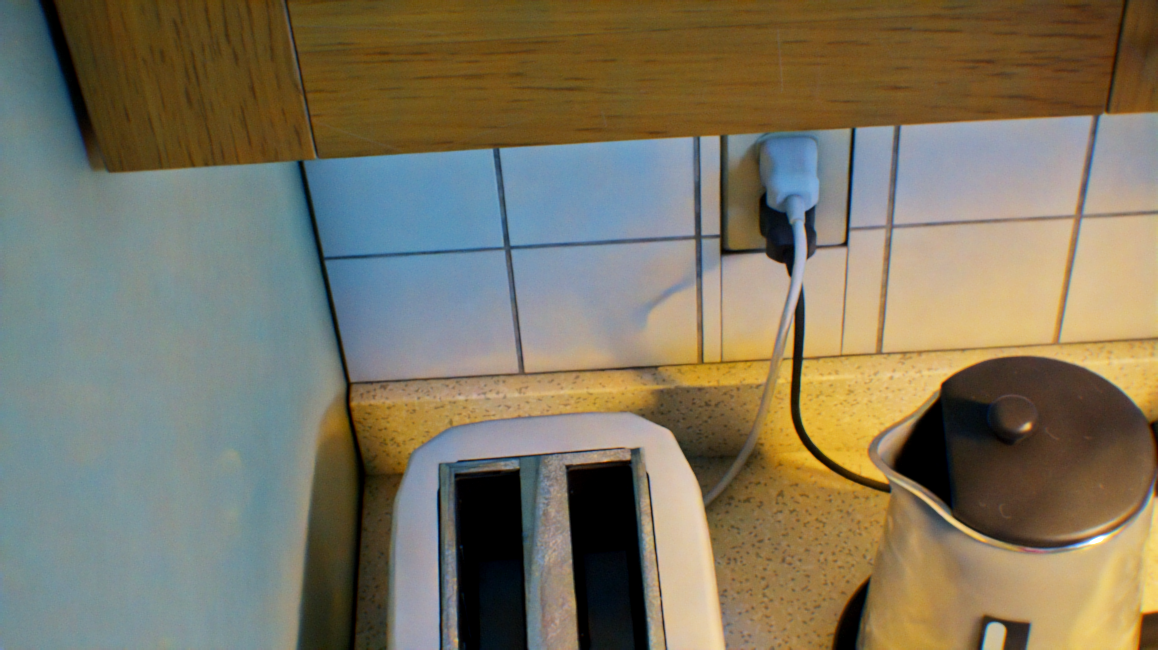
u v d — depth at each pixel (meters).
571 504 0.996
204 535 0.771
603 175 1.059
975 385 0.952
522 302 1.131
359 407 1.173
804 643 1.118
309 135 0.617
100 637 0.612
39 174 0.575
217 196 0.834
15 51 0.556
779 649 1.116
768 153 1.032
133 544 0.660
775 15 0.586
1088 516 0.896
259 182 0.934
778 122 0.617
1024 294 1.134
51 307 0.580
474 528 1.008
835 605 1.134
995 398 0.944
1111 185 1.070
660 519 0.947
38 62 0.579
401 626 0.914
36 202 0.570
